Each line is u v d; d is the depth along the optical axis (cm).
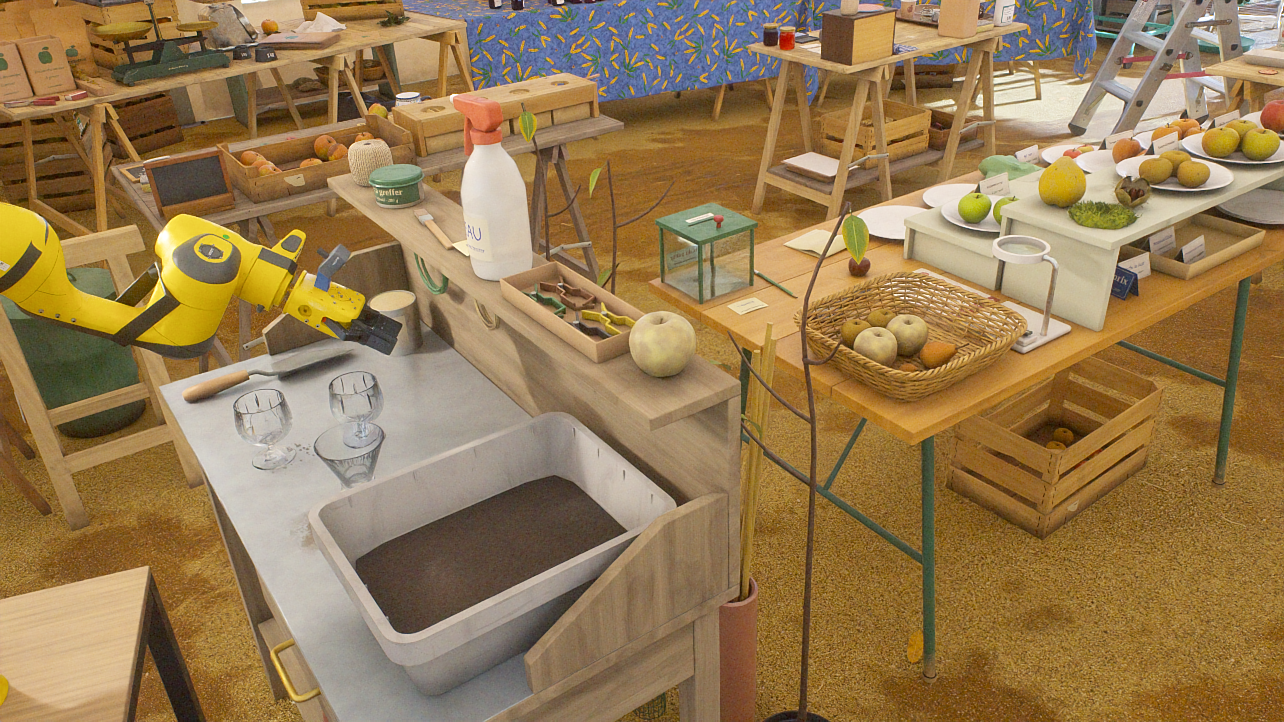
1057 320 204.2
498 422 172.2
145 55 435.1
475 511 143.0
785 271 230.5
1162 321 359.4
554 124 341.4
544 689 120.5
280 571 141.0
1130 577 246.9
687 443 130.8
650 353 116.7
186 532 277.7
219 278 141.0
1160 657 224.6
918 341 188.2
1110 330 199.6
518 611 117.5
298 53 456.1
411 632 122.9
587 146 568.2
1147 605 238.5
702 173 519.9
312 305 151.5
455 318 190.3
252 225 283.4
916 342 188.2
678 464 134.7
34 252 126.0
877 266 230.7
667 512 123.2
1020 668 223.1
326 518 132.7
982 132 558.2
